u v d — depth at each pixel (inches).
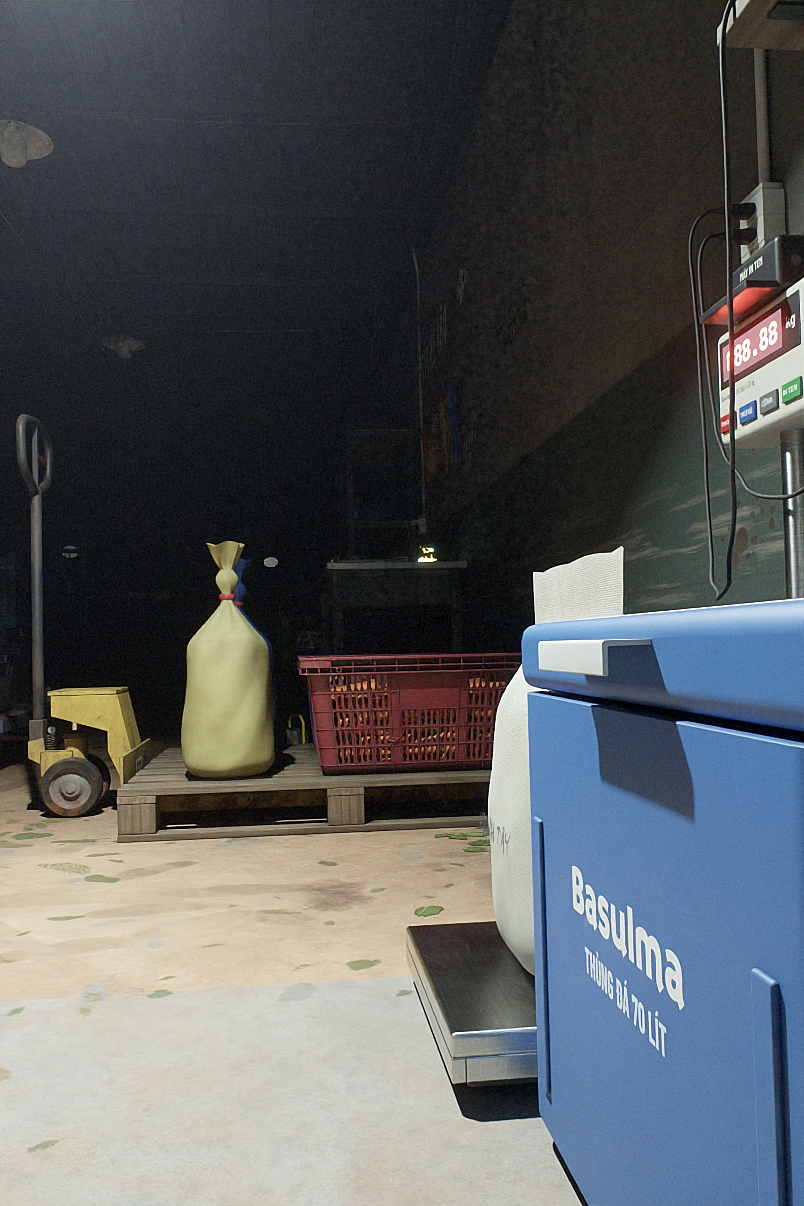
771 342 49.10
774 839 18.54
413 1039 47.17
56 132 193.57
